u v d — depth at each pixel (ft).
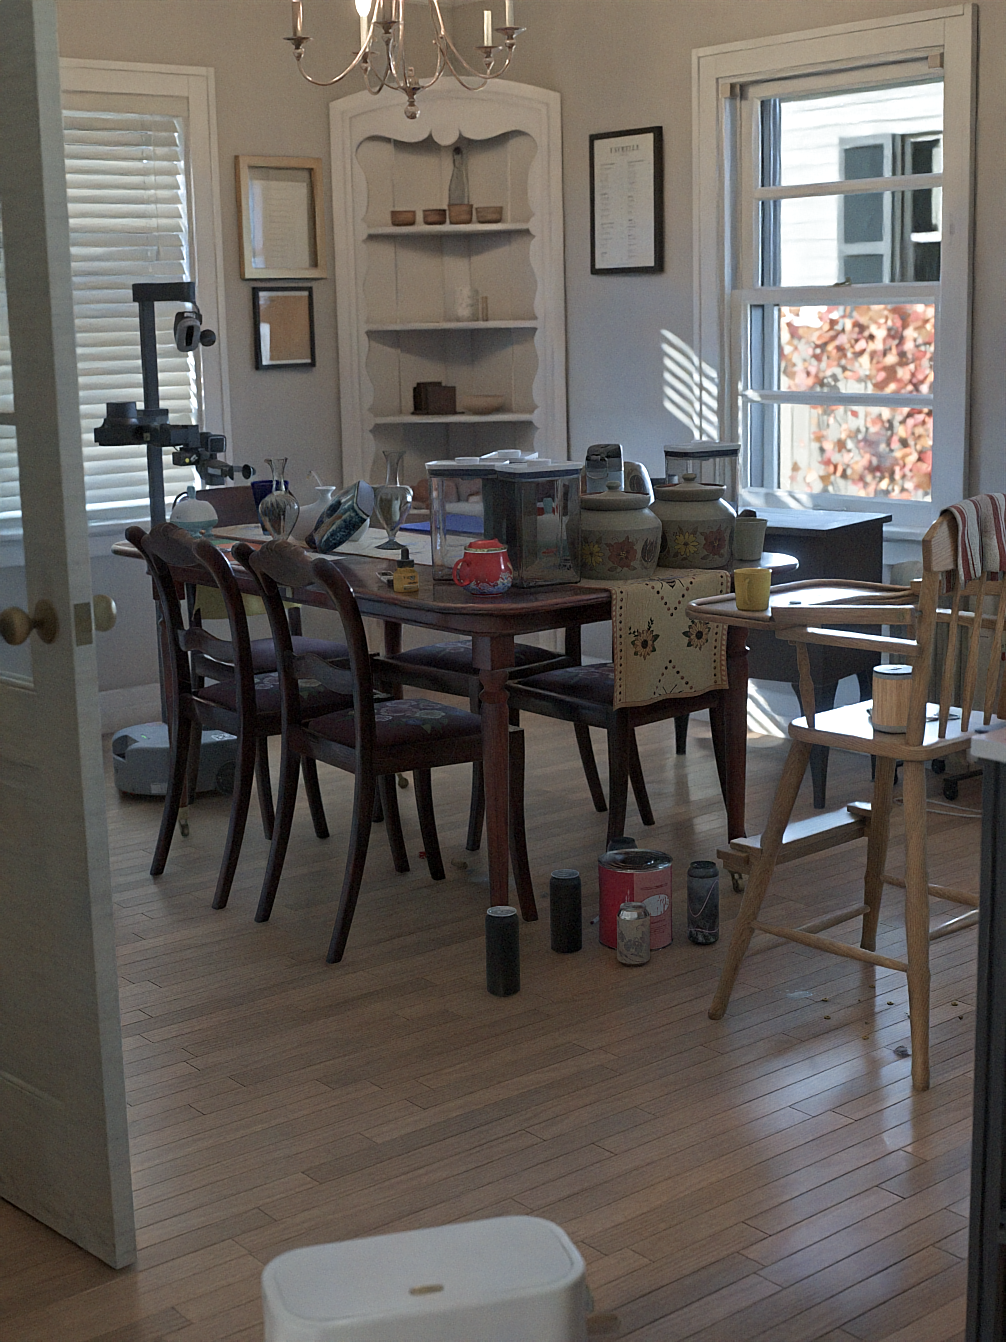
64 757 8.152
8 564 18.843
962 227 16.326
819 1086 10.419
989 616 11.073
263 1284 6.309
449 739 12.762
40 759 8.314
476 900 13.874
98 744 8.112
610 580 12.543
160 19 19.156
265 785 15.527
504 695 12.133
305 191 20.481
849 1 17.030
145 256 19.495
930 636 10.208
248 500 16.593
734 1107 10.180
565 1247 6.495
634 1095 10.363
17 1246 8.803
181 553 13.598
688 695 12.637
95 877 8.182
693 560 12.939
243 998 11.980
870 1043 11.006
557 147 20.251
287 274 20.370
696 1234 8.781
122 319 19.489
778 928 11.109
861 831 11.995
